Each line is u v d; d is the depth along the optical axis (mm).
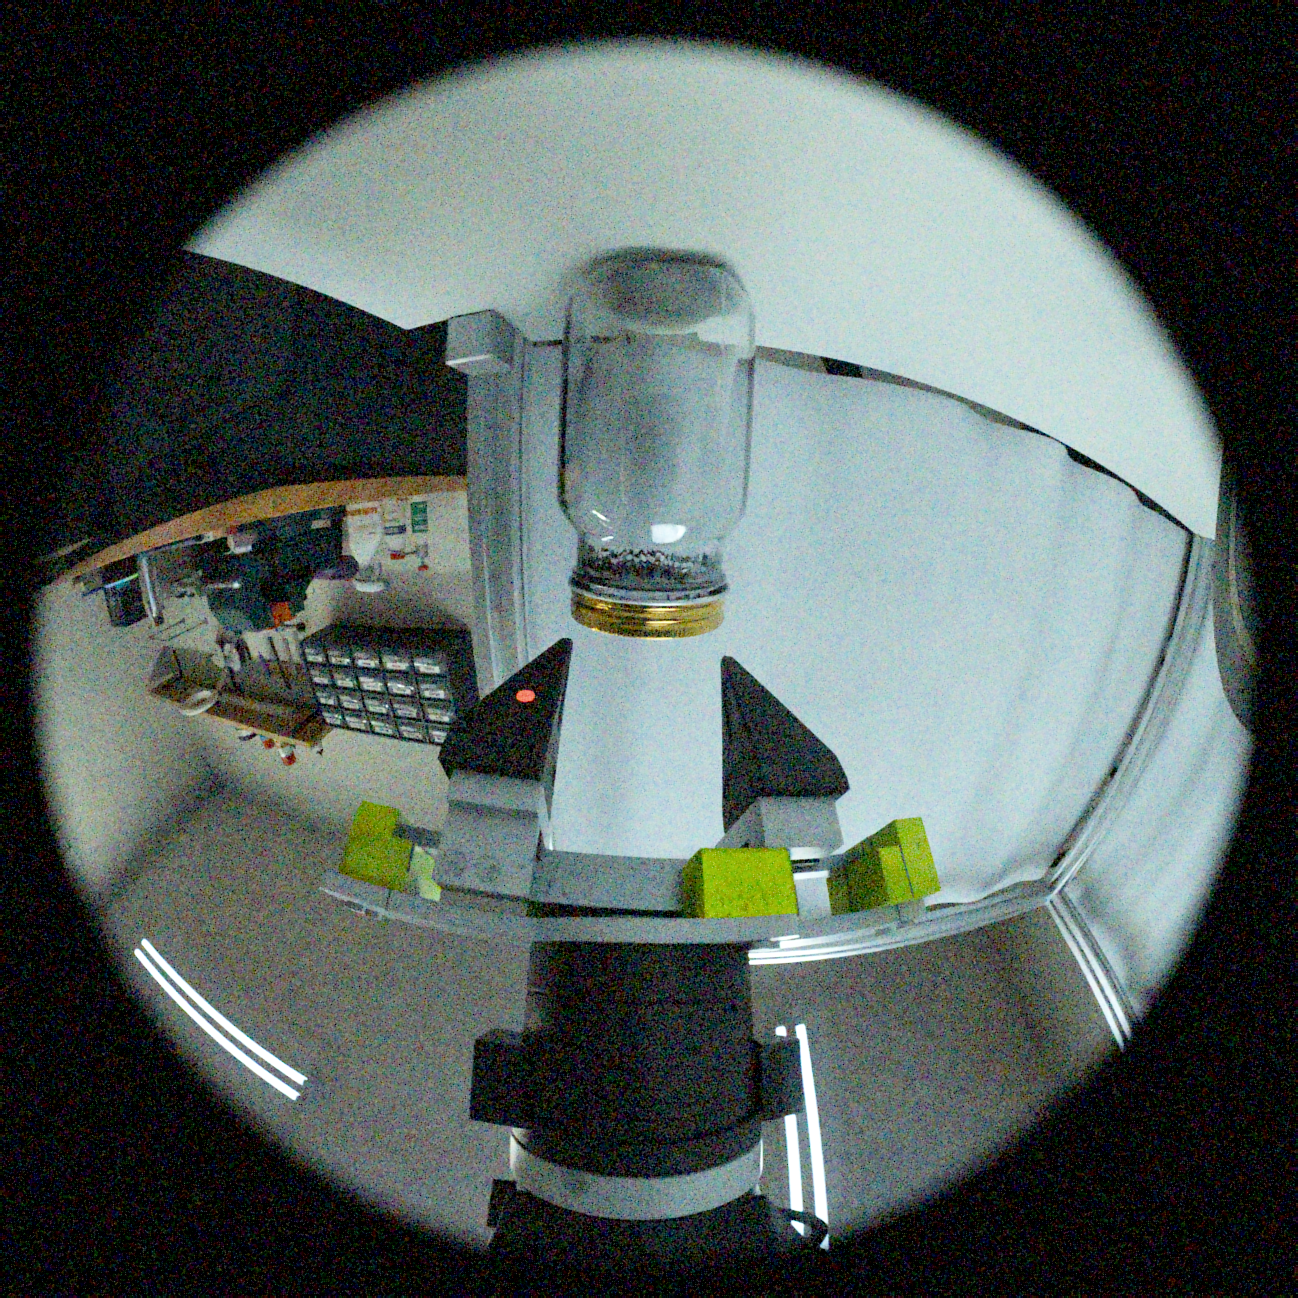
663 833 360
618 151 51
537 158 51
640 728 309
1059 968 694
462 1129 594
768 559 277
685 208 77
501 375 186
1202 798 156
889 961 1159
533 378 221
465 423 845
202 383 308
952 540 239
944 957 1109
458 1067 791
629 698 300
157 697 1114
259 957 882
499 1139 591
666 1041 54
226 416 336
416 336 569
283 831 1517
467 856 81
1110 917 254
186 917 841
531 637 271
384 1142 465
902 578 259
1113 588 231
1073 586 252
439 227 75
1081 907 317
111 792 809
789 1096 53
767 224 80
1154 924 170
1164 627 237
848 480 250
